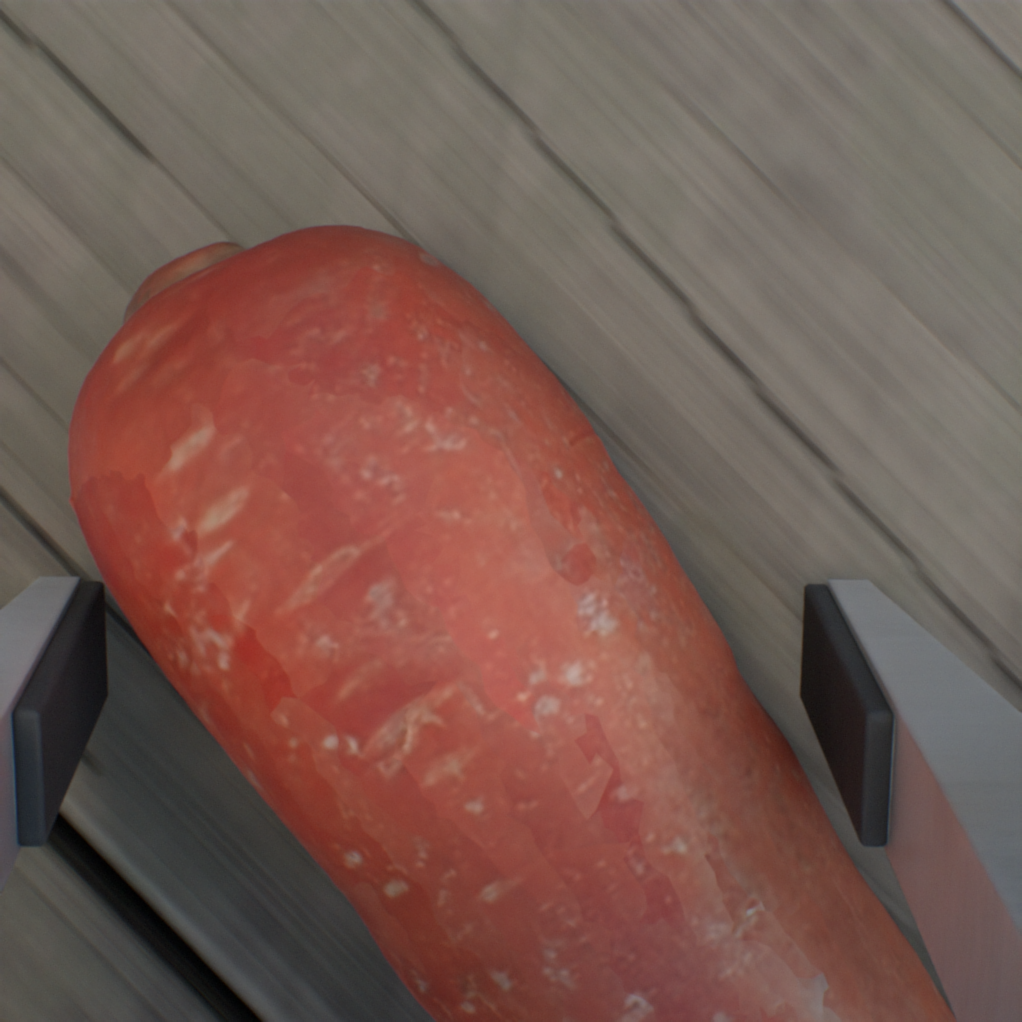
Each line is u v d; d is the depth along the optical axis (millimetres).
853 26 212
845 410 212
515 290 212
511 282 212
